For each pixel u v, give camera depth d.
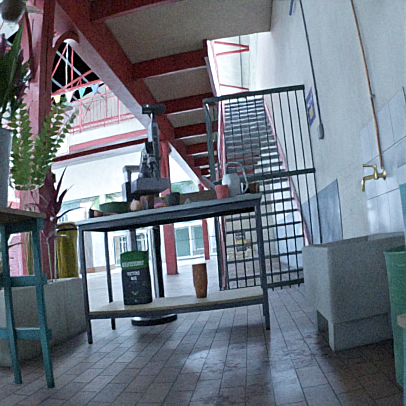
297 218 5.713
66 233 4.131
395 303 1.173
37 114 3.683
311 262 2.053
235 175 2.837
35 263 1.713
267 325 2.506
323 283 1.733
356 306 1.569
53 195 3.026
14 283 1.755
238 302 2.542
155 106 3.660
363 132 2.318
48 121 2.588
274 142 7.943
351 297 1.575
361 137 2.374
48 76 3.932
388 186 1.962
